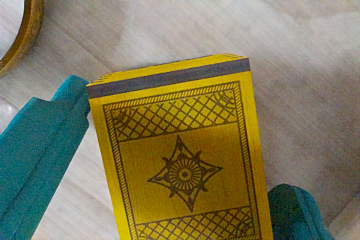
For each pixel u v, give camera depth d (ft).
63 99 0.332
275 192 0.447
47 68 0.460
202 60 0.398
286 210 0.409
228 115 0.347
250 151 0.354
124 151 0.353
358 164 0.486
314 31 0.453
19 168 0.238
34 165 0.248
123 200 0.363
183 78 0.340
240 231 0.370
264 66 0.461
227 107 0.346
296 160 0.484
